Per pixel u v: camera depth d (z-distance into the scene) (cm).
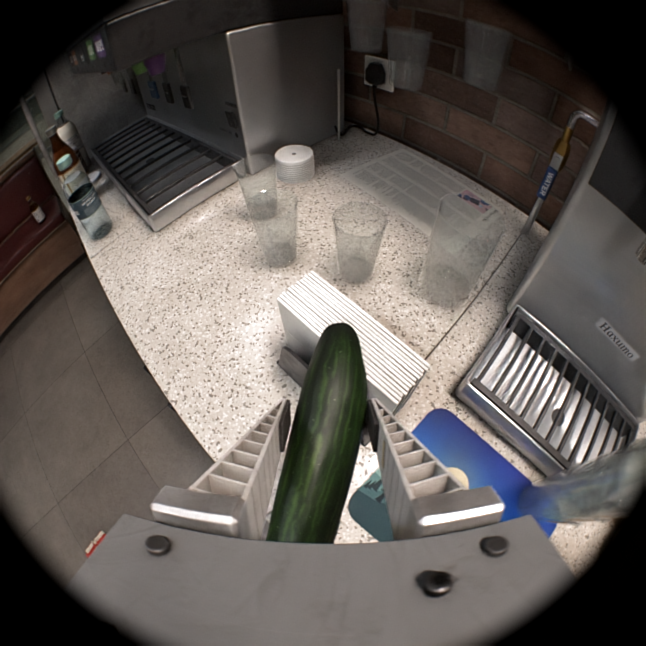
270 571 5.2
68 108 68.2
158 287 52.4
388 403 29.6
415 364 30.2
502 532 5.6
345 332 18.9
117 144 79.1
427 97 60.5
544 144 47.0
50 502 103.7
